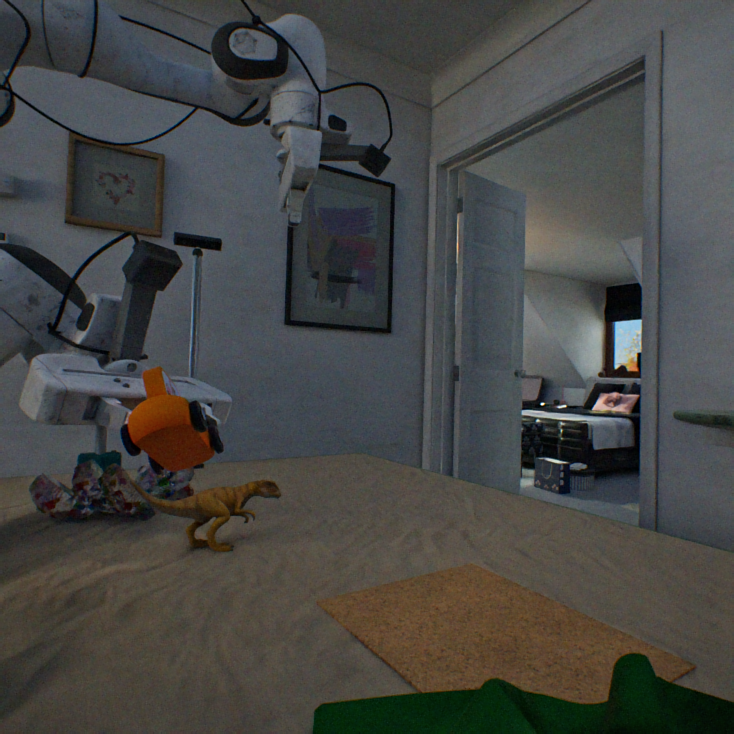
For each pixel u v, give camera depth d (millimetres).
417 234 2464
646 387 1539
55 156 1676
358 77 2279
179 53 1886
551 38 1908
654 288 1527
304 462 1495
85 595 581
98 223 1720
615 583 659
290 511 959
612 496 4314
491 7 1950
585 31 1784
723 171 1396
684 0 1501
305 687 422
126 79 779
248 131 2023
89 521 863
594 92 1793
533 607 576
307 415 2150
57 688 412
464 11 1975
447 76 2364
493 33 2083
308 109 782
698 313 1437
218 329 1955
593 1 1761
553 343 6983
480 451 2556
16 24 671
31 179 1641
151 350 1828
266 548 753
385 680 435
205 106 868
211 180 1945
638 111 2670
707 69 1440
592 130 2885
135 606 558
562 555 759
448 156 2375
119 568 663
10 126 1612
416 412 2453
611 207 4147
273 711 391
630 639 510
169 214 1863
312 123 786
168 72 827
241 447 1999
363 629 515
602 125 2826
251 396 2022
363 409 2296
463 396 2475
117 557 701
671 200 1512
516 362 2733
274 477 1268
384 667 454
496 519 943
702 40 1454
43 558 690
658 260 1528
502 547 787
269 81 777
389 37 2139
